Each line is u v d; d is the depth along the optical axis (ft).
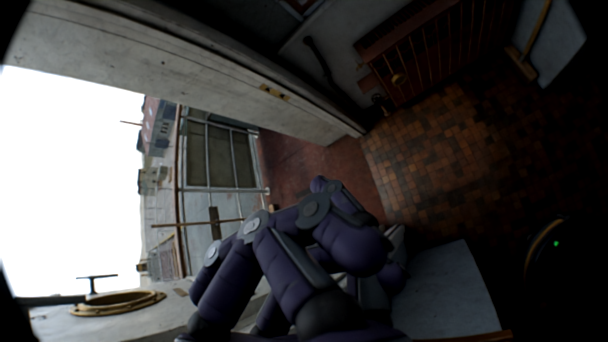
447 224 3.113
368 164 4.552
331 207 0.239
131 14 0.956
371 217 0.350
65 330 0.427
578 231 0.963
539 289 1.231
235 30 1.865
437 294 1.562
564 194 1.500
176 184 4.505
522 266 1.735
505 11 1.385
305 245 0.259
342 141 5.153
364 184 4.575
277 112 3.380
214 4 1.487
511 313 1.770
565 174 1.512
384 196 4.177
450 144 3.230
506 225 2.274
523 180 2.132
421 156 3.660
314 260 0.217
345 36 2.291
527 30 1.490
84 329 0.521
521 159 2.184
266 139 7.676
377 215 4.240
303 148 6.166
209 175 5.759
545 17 0.996
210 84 2.316
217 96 2.570
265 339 0.228
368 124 4.640
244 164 7.078
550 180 1.734
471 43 2.059
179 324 0.821
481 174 2.743
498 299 2.051
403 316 1.459
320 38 2.258
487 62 2.609
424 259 2.796
